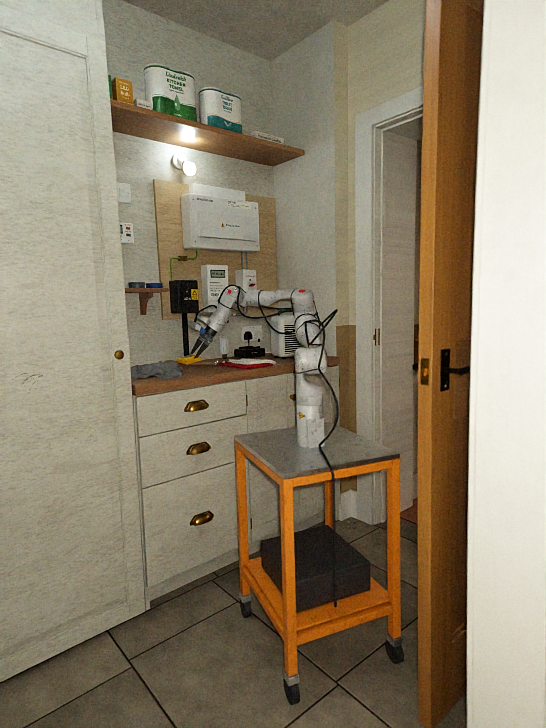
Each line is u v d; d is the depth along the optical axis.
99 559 1.698
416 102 2.055
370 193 2.284
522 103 0.845
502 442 0.930
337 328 2.441
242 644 1.662
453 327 1.239
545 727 0.938
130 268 2.189
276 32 2.341
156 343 2.301
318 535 1.753
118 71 2.091
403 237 2.460
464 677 1.423
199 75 2.342
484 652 1.011
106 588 1.724
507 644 0.970
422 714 1.331
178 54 2.264
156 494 1.822
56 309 1.538
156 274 2.273
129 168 2.152
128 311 2.198
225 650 1.637
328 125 2.338
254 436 1.706
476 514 0.989
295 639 1.394
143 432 1.766
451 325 1.232
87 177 1.571
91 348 1.619
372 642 1.655
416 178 2.606
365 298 2.370
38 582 1.573
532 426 0.884
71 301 1.565
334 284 2.412
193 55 2.314
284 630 1.402
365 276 2.356
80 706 1.440
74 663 1.608
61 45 1.493
